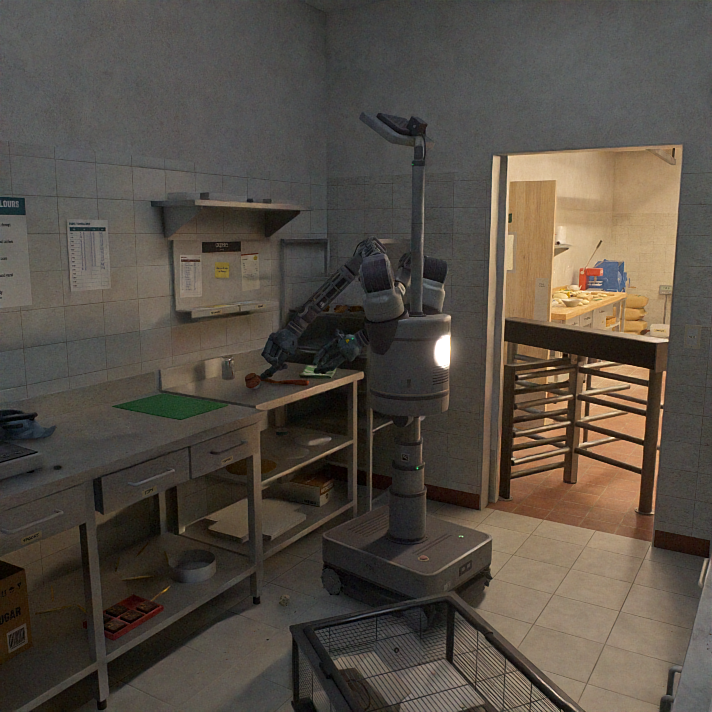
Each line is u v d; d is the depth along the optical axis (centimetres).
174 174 338.9
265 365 406.3
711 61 328.3
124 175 313.6
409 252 363.4
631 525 403.7
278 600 320.8
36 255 280.1
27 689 224.4
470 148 396.5
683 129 339.0
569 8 357.9
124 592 287.3
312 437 393.3
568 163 917.7
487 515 418.8
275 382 355.8
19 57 265.6
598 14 351.1
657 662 273.0
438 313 311.8
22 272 275.1
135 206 320.5
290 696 253.4
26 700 219.0
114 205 310.5
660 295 1146.8
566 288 953.9
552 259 565.7
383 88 418.9
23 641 244.6
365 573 307.5
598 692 255.2
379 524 336.3
